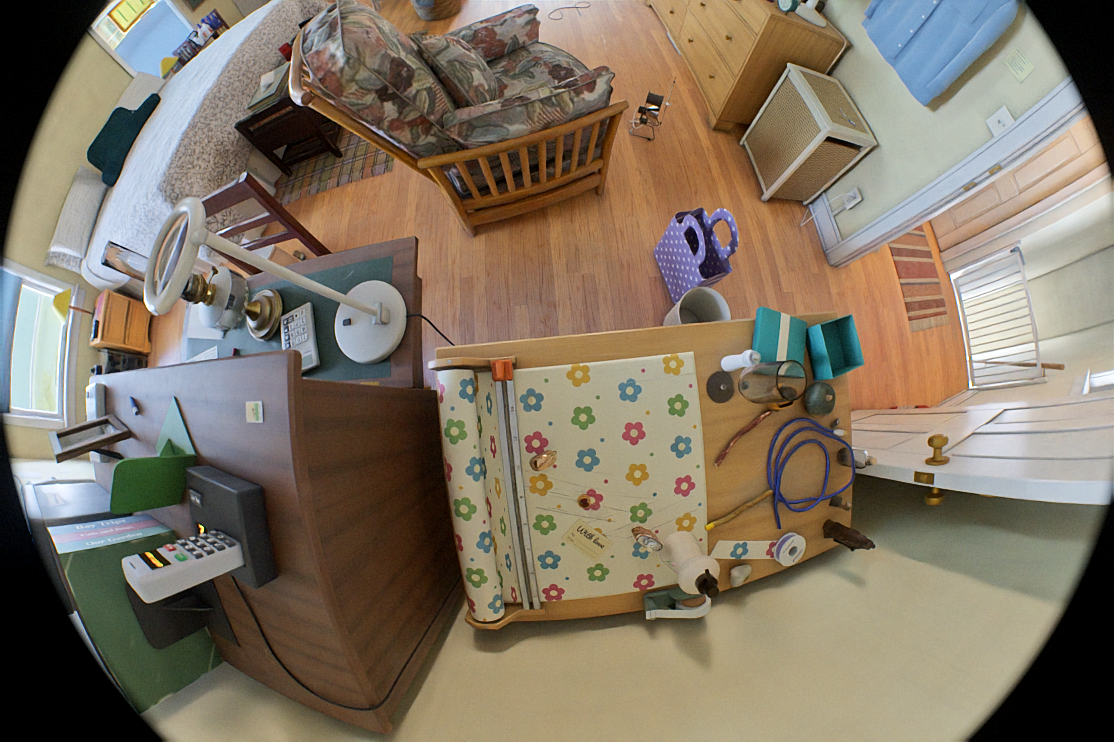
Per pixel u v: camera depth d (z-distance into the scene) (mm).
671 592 492
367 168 1506
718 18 1117
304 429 278
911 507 540
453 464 489
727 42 1142
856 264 1446
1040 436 182
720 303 1165
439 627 450
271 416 249
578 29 1737
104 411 227
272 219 679
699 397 573
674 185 1492
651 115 1395
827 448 553
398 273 631
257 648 189
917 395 1316
